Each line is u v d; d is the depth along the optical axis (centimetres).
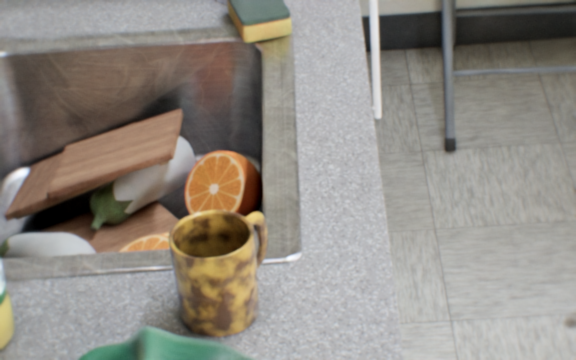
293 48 196.2
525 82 366.0
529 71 338.2
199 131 205.9
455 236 315.3
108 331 150.0
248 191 187.5
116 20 206.3
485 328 289.8
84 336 149.6
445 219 320.6
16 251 182.9
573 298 295.7
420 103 361.2
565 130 346.7
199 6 208.2
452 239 314.5
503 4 377.8
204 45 199.8
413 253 311.3
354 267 156.0
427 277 304.3
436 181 332.9
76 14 208.6
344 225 162.4
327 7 205.3
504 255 308.7
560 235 313.1
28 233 186.0
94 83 202.3
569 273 302.3
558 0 377.4
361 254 157.8
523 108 356.0
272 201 166.7
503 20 379.6
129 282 156.5
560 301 295.1
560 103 356.8
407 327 291.5
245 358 141.0
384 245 158.9
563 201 323.3
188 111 204.4
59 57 200.5
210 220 149.5
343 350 145.1
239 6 199.6
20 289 156.8
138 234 190.9
